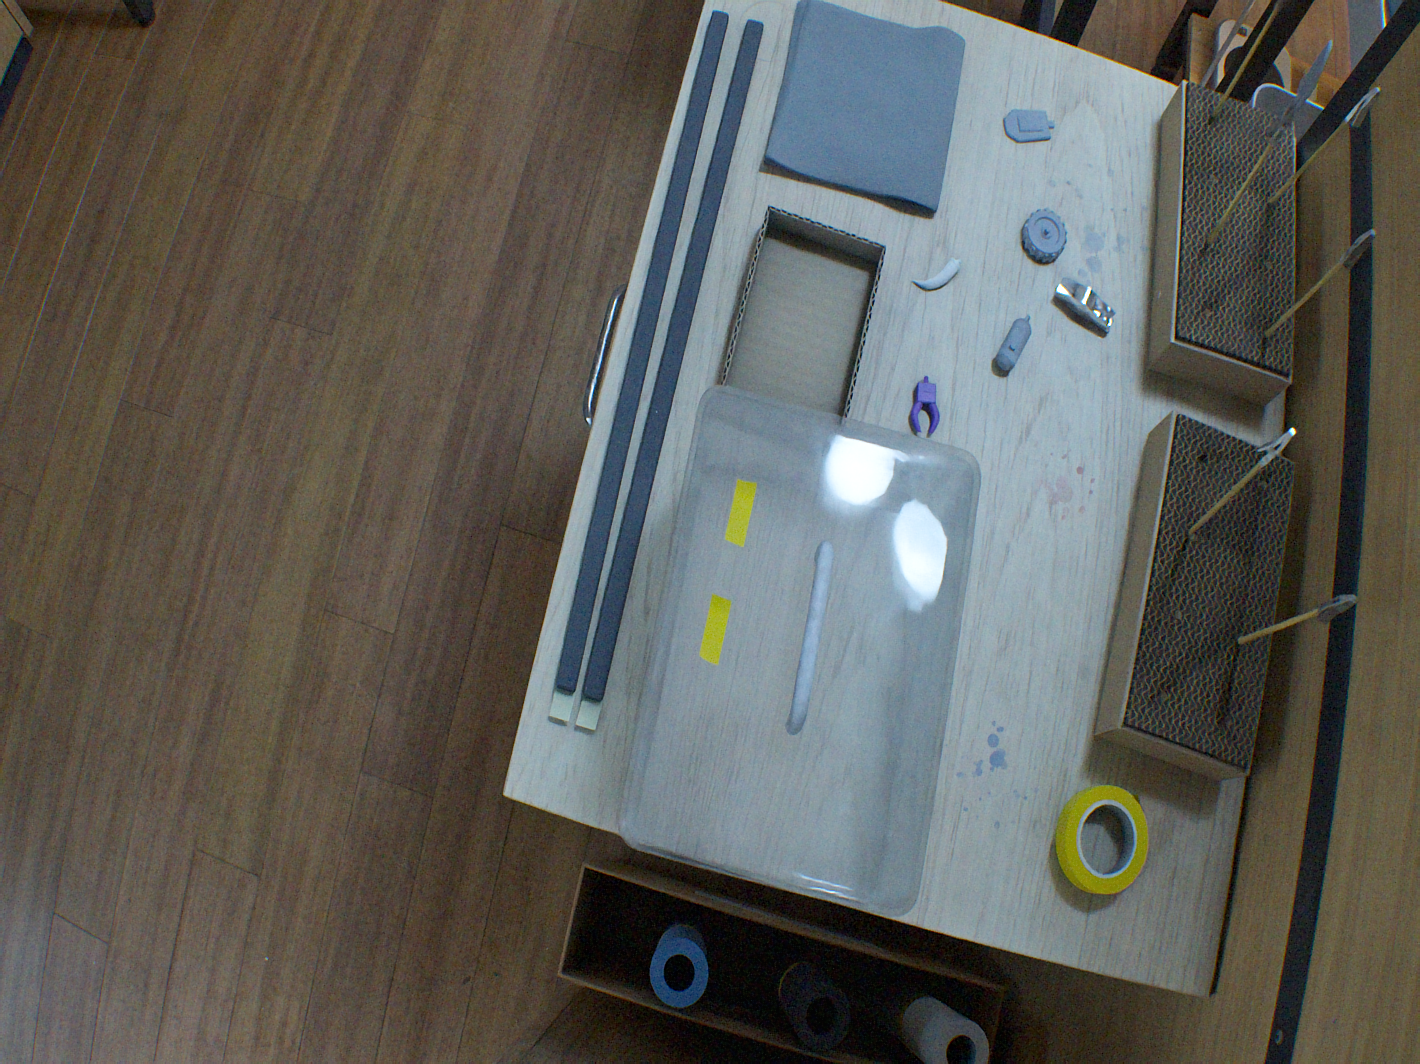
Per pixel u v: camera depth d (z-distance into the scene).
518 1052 0.815
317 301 1.462
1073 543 0.669
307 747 1.344
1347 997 0.471
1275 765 0.616
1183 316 0.652
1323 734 0.559
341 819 1.327
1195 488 0.630
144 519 1.399
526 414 1.434
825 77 0.724
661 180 0.712
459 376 1.443
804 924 1.149
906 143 0.705
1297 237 0.722
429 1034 1.278
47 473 1.408
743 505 0.546
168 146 1.511
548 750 0.639
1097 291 0.703
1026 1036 0.959
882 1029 1.285
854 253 0.698
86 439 1.419
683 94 0.725
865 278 0.697
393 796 1.334
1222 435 0.637
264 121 1.519
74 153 1.511
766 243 0.701
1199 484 0.631
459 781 1.340
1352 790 0.518
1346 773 0.529
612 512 0.660
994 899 0.626
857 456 0.555
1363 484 0.570
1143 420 0.686
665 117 1.524
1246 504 0.629
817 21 0.733
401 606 1.382
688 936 0.897
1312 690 0.589
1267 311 0.655
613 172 1.505
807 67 0.725
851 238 0.683
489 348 1.451
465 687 1.363
